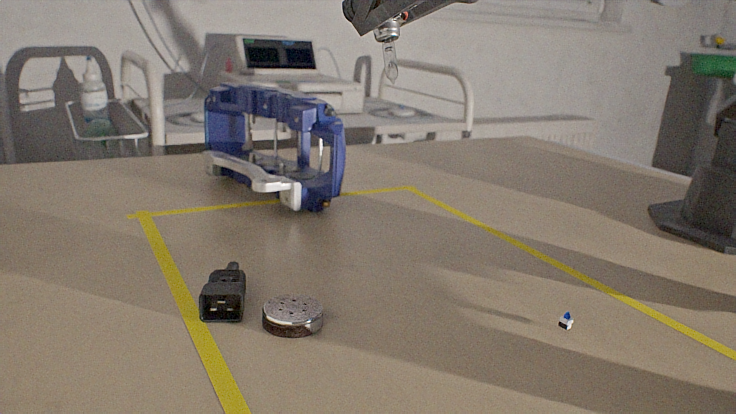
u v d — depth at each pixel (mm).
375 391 373
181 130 1113
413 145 1139
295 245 602
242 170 724
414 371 397
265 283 513
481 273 563
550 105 2295
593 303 515
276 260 562
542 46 2177
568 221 737
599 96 2425
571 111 2366
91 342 406
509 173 966
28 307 447
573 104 2360
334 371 391
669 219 742
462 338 443
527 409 365
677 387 398
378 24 337
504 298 514
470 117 1425
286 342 422
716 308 521
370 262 572
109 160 884
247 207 711
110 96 1482
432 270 563
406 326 455
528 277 561
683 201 773
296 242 610
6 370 370
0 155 1399
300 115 656
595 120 2256
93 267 522
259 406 351
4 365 374
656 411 371
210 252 571
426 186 855
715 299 540
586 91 2375
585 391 387
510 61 2120
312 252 587
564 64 2264
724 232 693
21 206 664
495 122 2032
